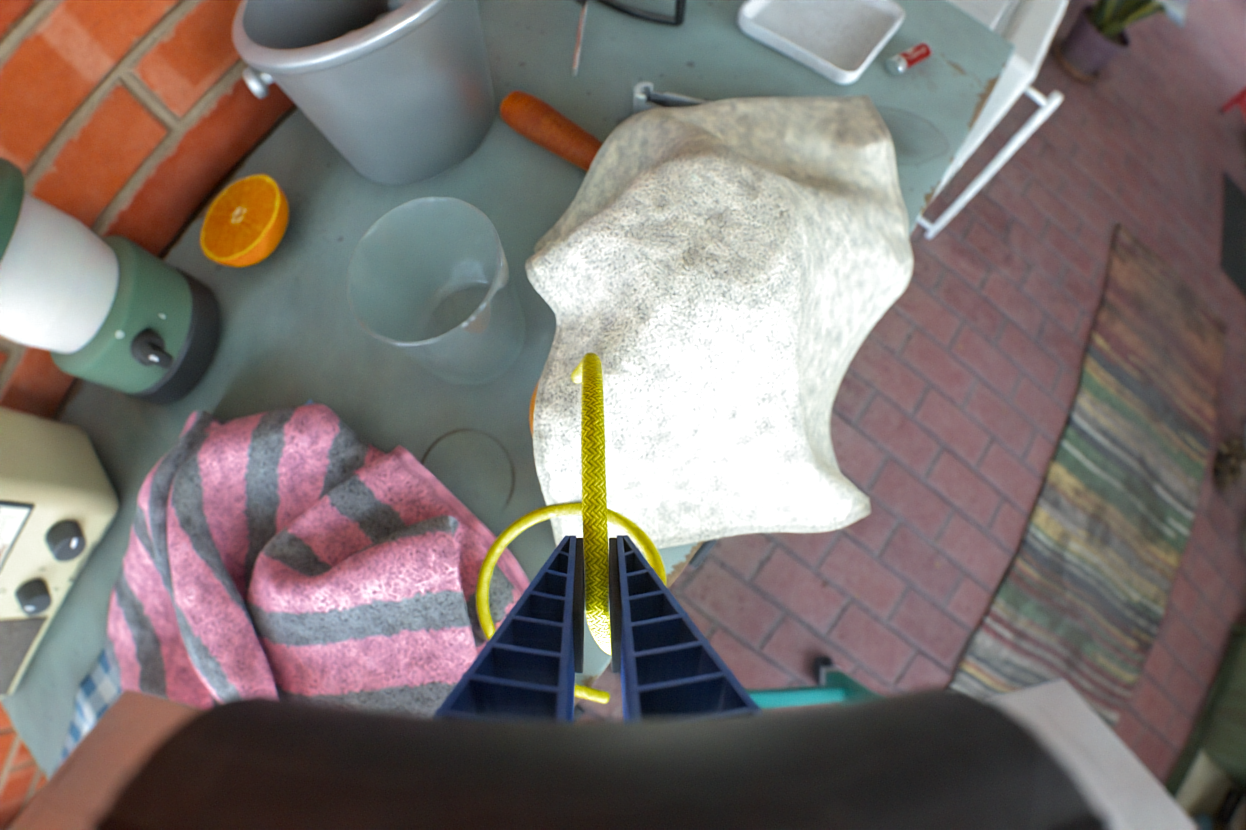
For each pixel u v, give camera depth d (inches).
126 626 10.27
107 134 9.82
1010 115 54.73
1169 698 39.83
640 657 3.83
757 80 14.53
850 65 14.55
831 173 12.98
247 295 13.25
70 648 11.06
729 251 9.06
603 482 5.38
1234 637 40.24
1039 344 48.34
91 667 10.98
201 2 9.74
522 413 12.47
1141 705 39.89
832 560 44.29
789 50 14.42
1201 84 59.20
